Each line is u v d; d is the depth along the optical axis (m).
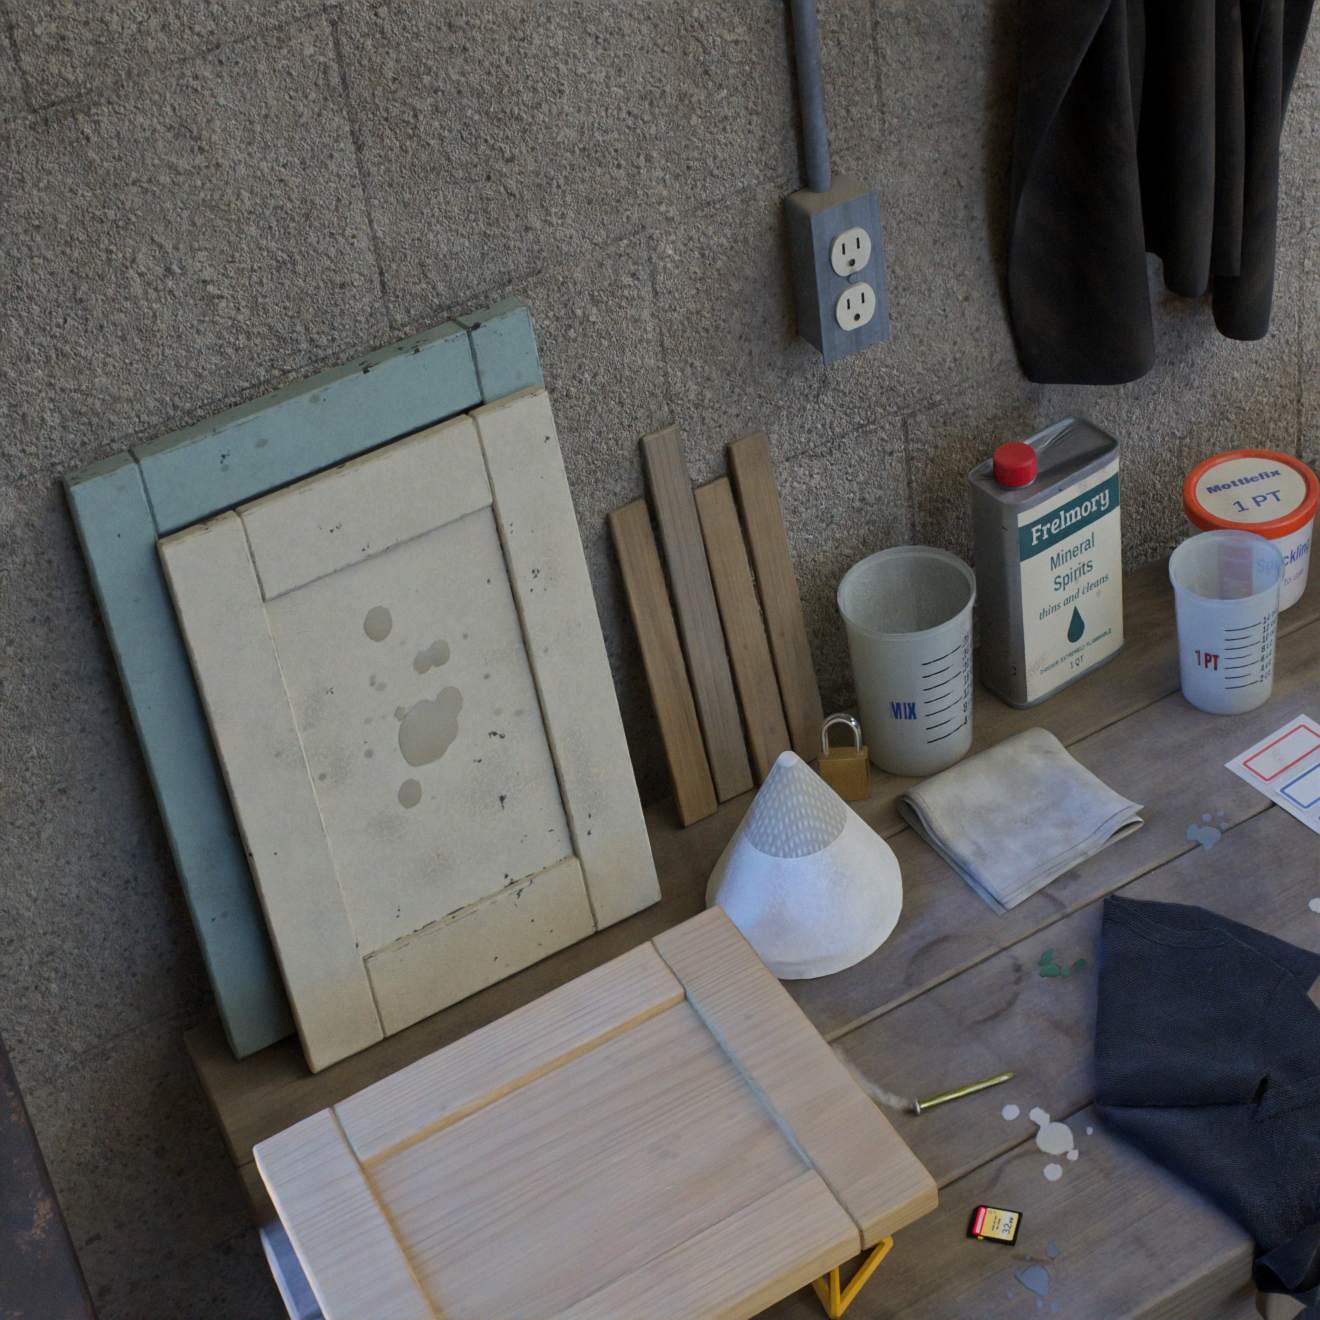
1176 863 1.685
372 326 1.583
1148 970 1.595
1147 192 1.811
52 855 1.631
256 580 1.546
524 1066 1.521
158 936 1.698
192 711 1.575
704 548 1.768
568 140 1.595
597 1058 1.527
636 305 1.674
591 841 1.695
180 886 1.690
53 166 1.438
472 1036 1.550
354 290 1.566
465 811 1.656
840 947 1.643
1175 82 1.709
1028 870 1.692
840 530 1.845
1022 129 1.717
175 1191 1.800
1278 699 1.811
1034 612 1.810
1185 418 1.972
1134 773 1.769
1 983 1.653
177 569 1.521
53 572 1.546
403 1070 1.535
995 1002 1.605
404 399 1.578
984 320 1.828
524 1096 1.511
